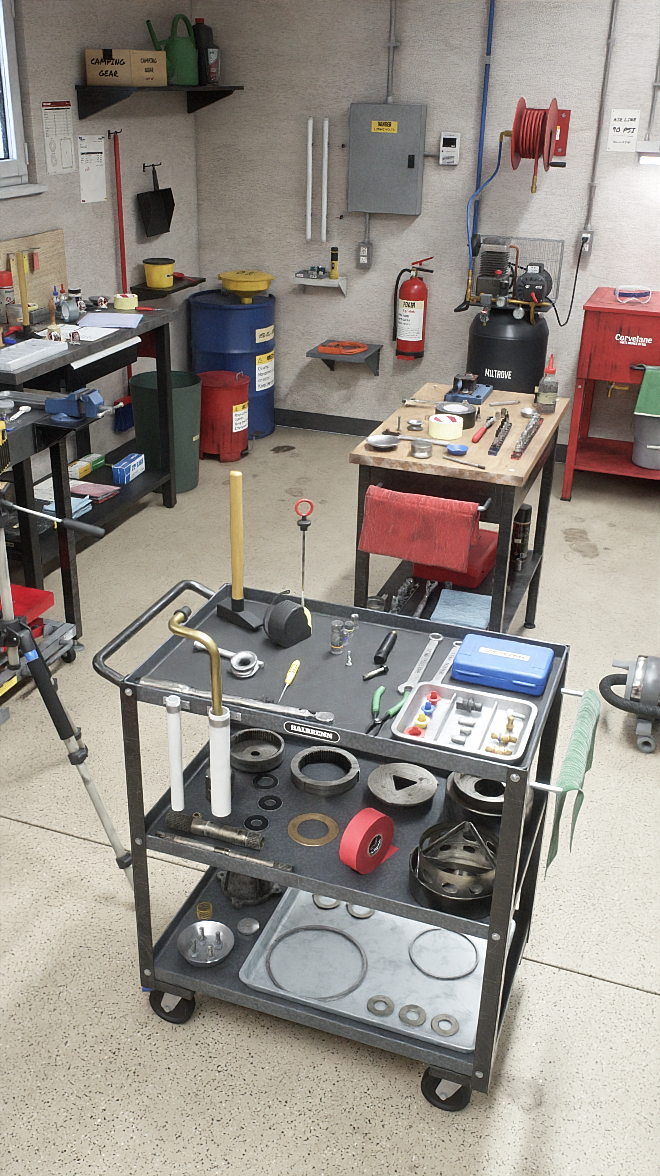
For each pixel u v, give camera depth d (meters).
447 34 5.053
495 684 1.960
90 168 4.805
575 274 5.292
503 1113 2.122
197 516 4.905
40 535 4.145
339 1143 2.055
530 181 5.190
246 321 5.638
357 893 1.914
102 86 4.552
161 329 4.620
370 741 1.769
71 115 4.603
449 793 2.110
